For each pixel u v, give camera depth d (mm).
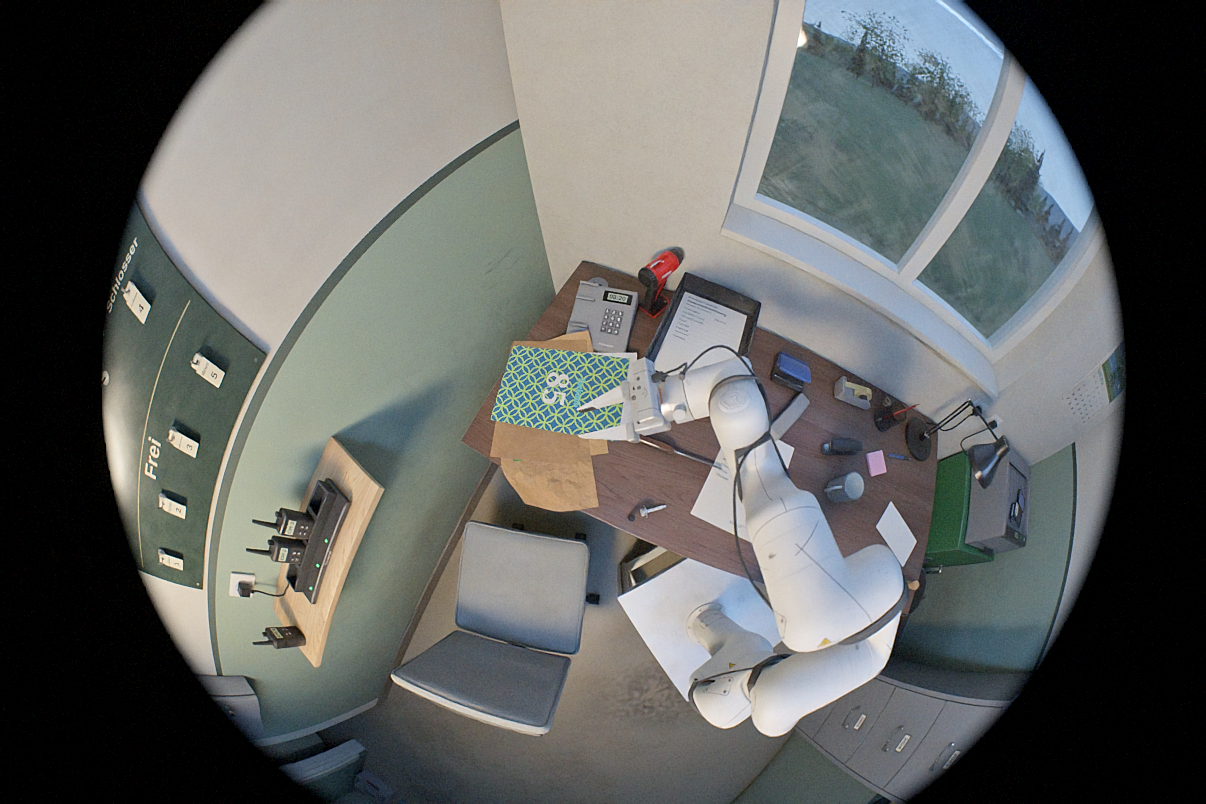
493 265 946
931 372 713
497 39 441
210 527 193
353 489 506
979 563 638
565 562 955
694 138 590
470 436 850
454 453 1139
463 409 1103
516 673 617
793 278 793
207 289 177
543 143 756
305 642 308
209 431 217
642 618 677
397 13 196
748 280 888
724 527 739
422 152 502
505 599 888
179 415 141
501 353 1215
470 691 471
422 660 534
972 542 568
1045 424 362
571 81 552
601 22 386
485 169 706
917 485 735
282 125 180
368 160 395
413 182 528
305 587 370
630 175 759
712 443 838
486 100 560
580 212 954
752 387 389
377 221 494
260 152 170
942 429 816
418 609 1120
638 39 408
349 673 608
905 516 696
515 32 437
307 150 260
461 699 427
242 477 306
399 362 727
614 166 751
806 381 838
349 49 185
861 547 676
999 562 490
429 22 271
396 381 738
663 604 693
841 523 717
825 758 424
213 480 220
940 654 517
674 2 301
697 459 806
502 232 910
